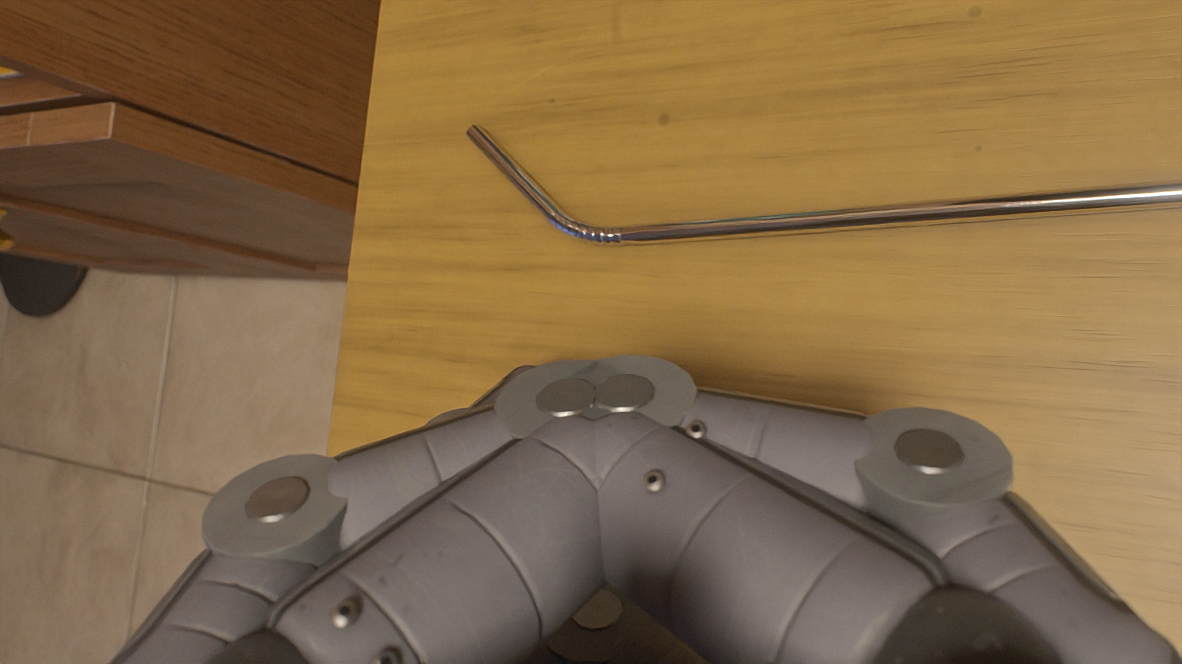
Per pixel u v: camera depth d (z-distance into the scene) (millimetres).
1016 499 100
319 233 685
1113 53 197
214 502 112
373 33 537
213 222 683
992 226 205
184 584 101
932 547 96
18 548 1377
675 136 250
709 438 113
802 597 89
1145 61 194
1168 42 192
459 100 292
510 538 101
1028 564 90
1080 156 198
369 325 301
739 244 236
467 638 94
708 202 242
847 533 94
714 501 101
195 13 430
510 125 280
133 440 1262
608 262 256
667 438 111
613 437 112
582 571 106
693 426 113
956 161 211
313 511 108
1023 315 200
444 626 93
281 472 116
